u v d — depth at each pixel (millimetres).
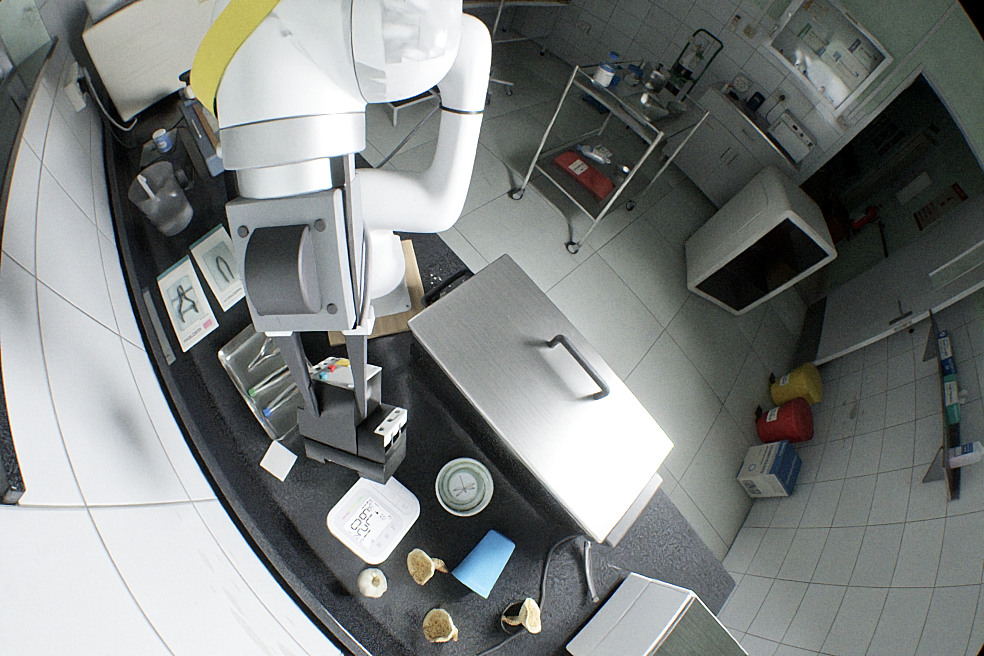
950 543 370
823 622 681
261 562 407
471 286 513
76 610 93
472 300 505
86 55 494
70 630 77
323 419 267
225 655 201
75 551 126
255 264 142
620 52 2392
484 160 2028
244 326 580
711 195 2295
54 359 207
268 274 144
